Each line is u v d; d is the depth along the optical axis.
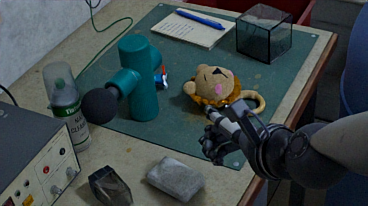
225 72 0.868
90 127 0.890
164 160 0.784
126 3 1.222
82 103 0.762
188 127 0.865
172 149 0.830
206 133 0.682
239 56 1.009
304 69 0.964
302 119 1.178
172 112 0.898
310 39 1.035
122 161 0.821
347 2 1.781
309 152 0.502
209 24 1.082
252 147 0.577
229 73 0.875
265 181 0.799
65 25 1.120
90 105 0.751
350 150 0.463
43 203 0.731
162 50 1.048
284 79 0.942
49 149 0.717
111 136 0.868
